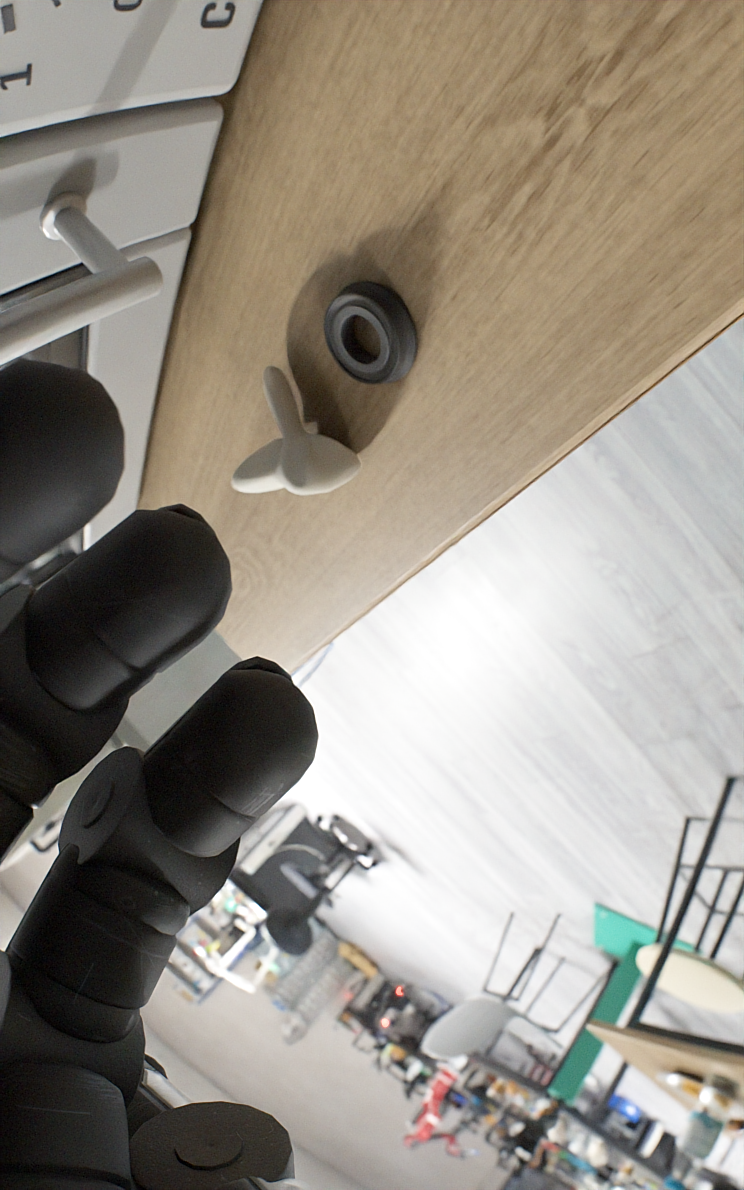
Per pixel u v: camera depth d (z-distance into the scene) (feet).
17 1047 0.191
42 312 0.395
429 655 6.529
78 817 0.267
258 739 0.260
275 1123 0.241
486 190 0.450
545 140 0.395
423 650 6.543
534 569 4.808
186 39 0.378
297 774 0.276
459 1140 24.504
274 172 0.558
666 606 4.183
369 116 0.462
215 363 0.820
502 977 13.219
